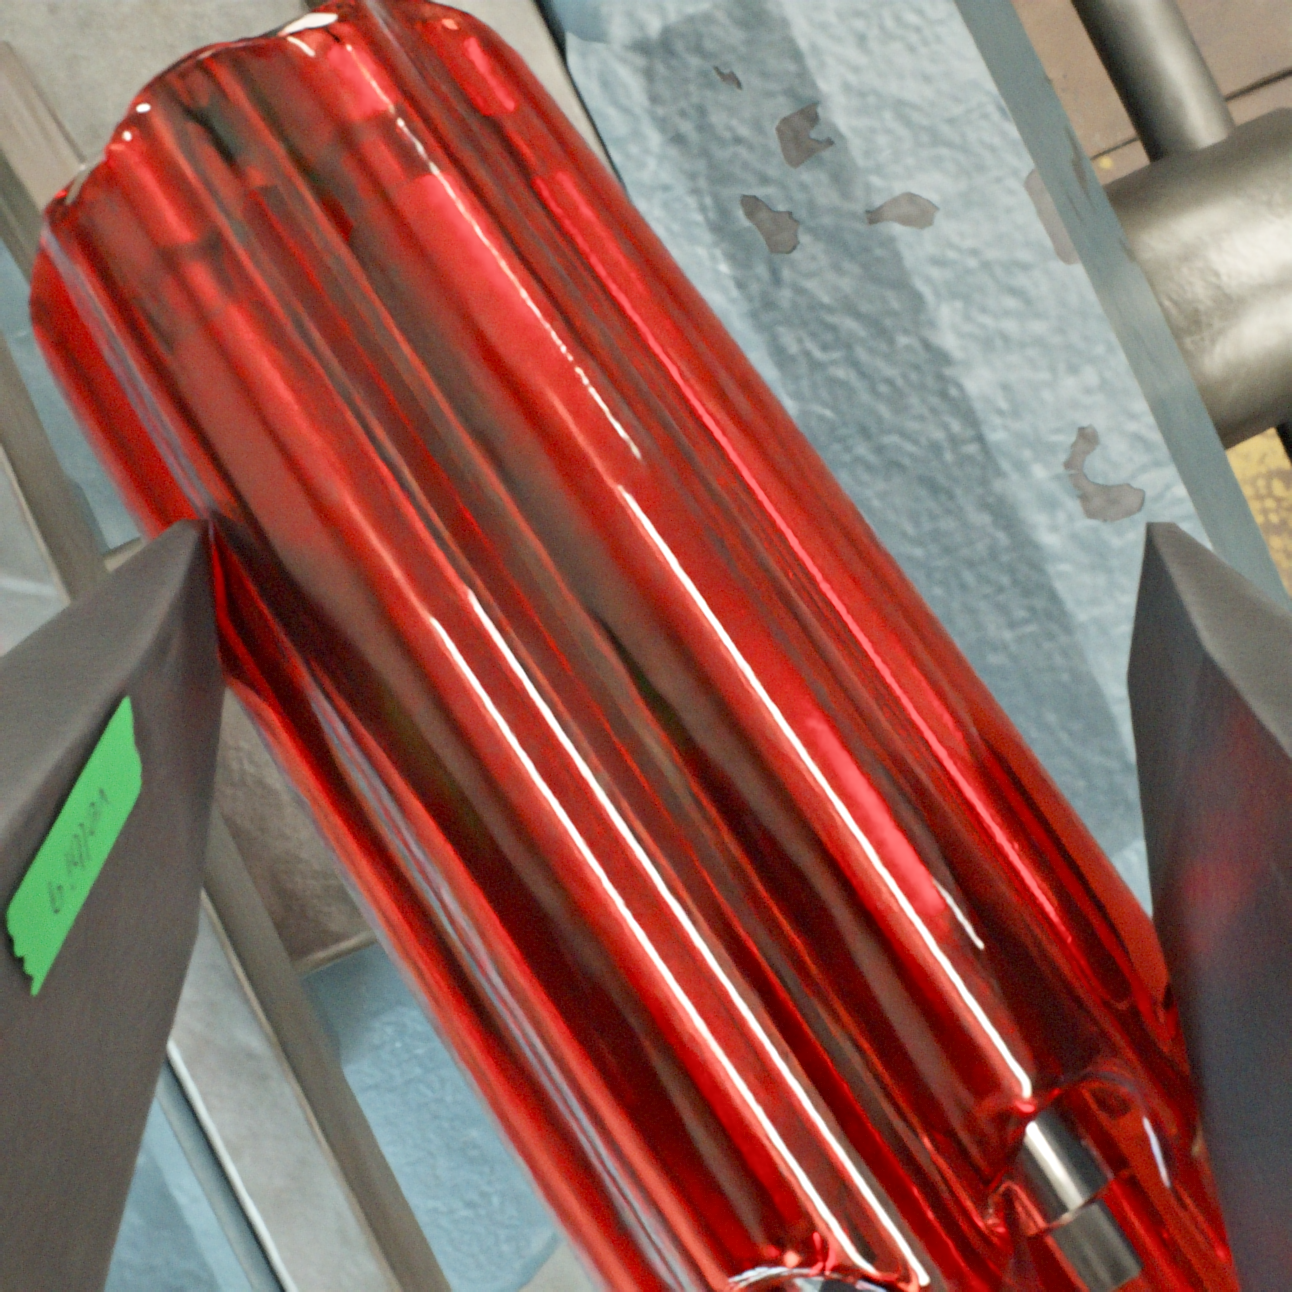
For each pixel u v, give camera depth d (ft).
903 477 0.564
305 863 0.767
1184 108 0.820
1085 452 0.567
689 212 0.562
